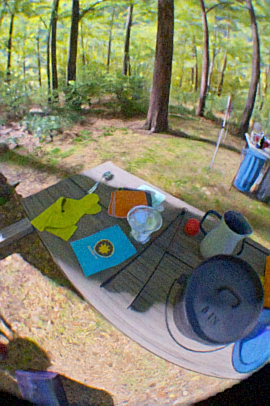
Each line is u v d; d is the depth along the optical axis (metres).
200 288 0.206
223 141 4.328
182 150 3.238
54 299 0.747
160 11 2.393
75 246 0.405
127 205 0.554
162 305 0.262
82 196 0.627
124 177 0.768
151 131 4.258
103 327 0.605
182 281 0.240
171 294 0.286
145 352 0.423
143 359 0.373
